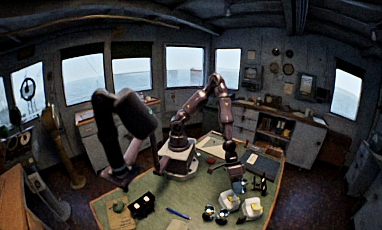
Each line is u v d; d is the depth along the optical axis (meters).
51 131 0.923
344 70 1.090
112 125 0.162
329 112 1.507
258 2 1.077
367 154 0.603
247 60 2.309
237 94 2.663
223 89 0.553
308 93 1.613
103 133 0.154
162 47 2.386
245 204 0.496
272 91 2.169
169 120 3.009
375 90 0.586
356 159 0.897
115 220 0.410
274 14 1.234
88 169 1.642
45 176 1.077
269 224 1.000
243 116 2.209
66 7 0.463
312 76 1.493
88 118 1.376
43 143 1.137
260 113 2.144
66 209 0.798
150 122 0.176
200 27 1.998
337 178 1.241
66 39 1.131
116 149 0.172
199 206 0.549
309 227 0.749
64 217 0.676
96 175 1.571
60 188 1.066
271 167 0.756
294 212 1.045
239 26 2.115
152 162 2.037
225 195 0.546
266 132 2.023
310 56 1.516
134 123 0.161
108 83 1.931
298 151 1.678
